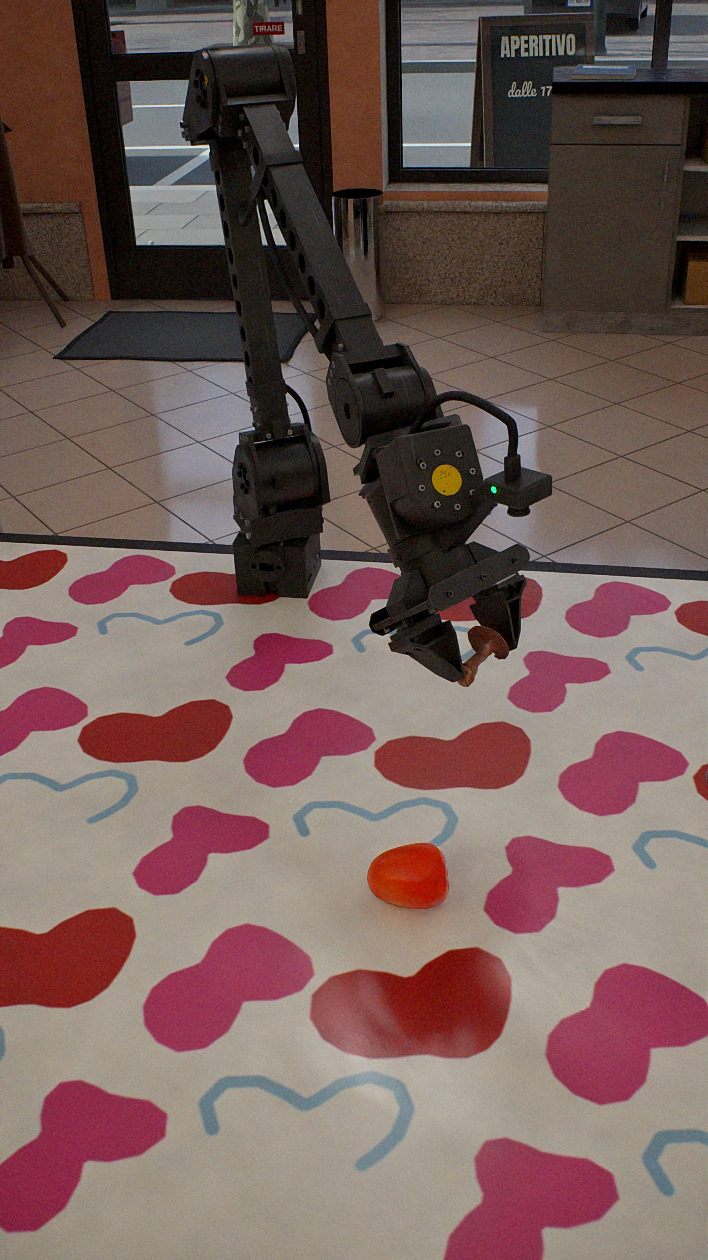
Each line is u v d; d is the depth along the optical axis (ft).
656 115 12.744
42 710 3.809
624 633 4.099
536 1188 2.320
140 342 14.545
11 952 2.909
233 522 10.148
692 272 13.766
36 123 15.186
